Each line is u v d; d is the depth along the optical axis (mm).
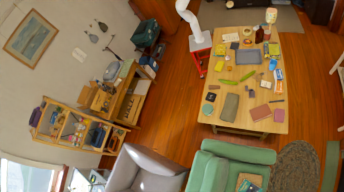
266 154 888
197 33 1487
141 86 2427
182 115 2024
